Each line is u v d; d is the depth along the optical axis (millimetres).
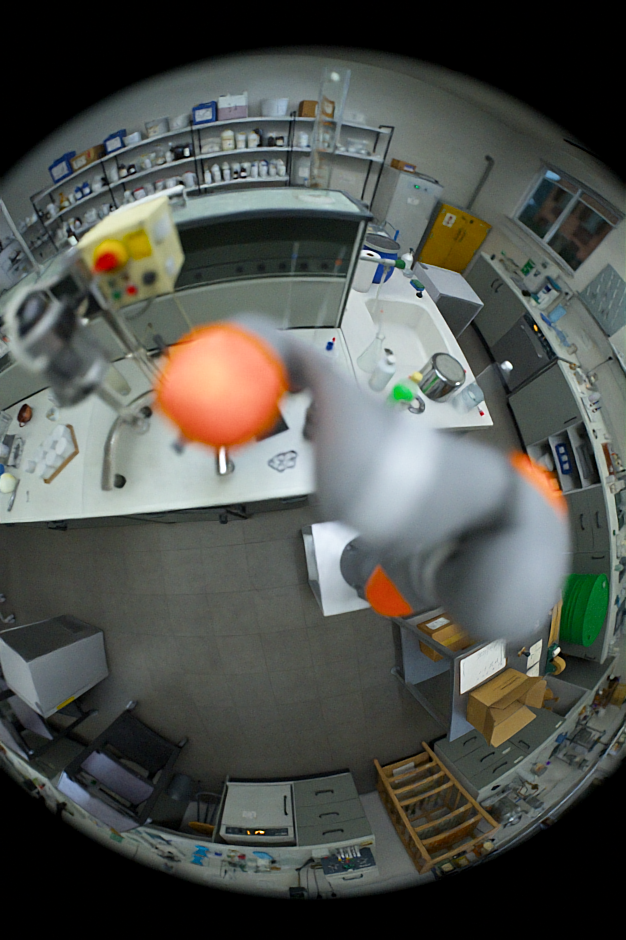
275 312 900
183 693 1250
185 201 392
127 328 476
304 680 1394
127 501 760
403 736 1263
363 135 977
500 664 739
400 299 1162
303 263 679
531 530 179
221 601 1497
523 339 1730
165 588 1469
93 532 1487
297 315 936
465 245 2155
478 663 741
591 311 1023
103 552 1462
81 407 827
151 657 1302
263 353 217
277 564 1604
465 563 235
